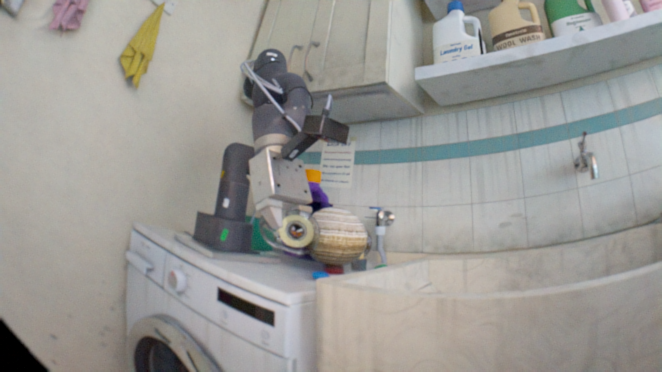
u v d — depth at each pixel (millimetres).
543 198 752
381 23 992
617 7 786
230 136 990
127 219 519
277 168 465
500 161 873
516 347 213
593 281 248
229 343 275
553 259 548
